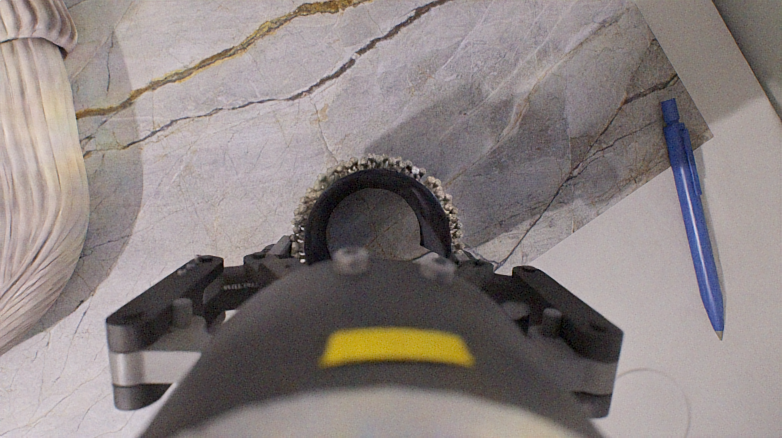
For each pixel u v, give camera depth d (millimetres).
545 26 223
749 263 237
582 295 232
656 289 234
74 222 190
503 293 153
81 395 215
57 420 215
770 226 237
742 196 235
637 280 233
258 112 215
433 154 222
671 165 227
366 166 176
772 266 238
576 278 231
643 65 227
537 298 132
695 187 219
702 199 234
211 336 108
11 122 177
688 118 230
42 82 184
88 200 199
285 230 218
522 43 222
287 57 215
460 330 51
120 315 102
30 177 180
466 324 53
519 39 222
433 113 221
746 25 238
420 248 223
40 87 183
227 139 215
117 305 215
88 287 213
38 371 213
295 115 216
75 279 213
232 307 151
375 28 217
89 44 208
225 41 212
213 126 214
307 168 218
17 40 182
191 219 215
